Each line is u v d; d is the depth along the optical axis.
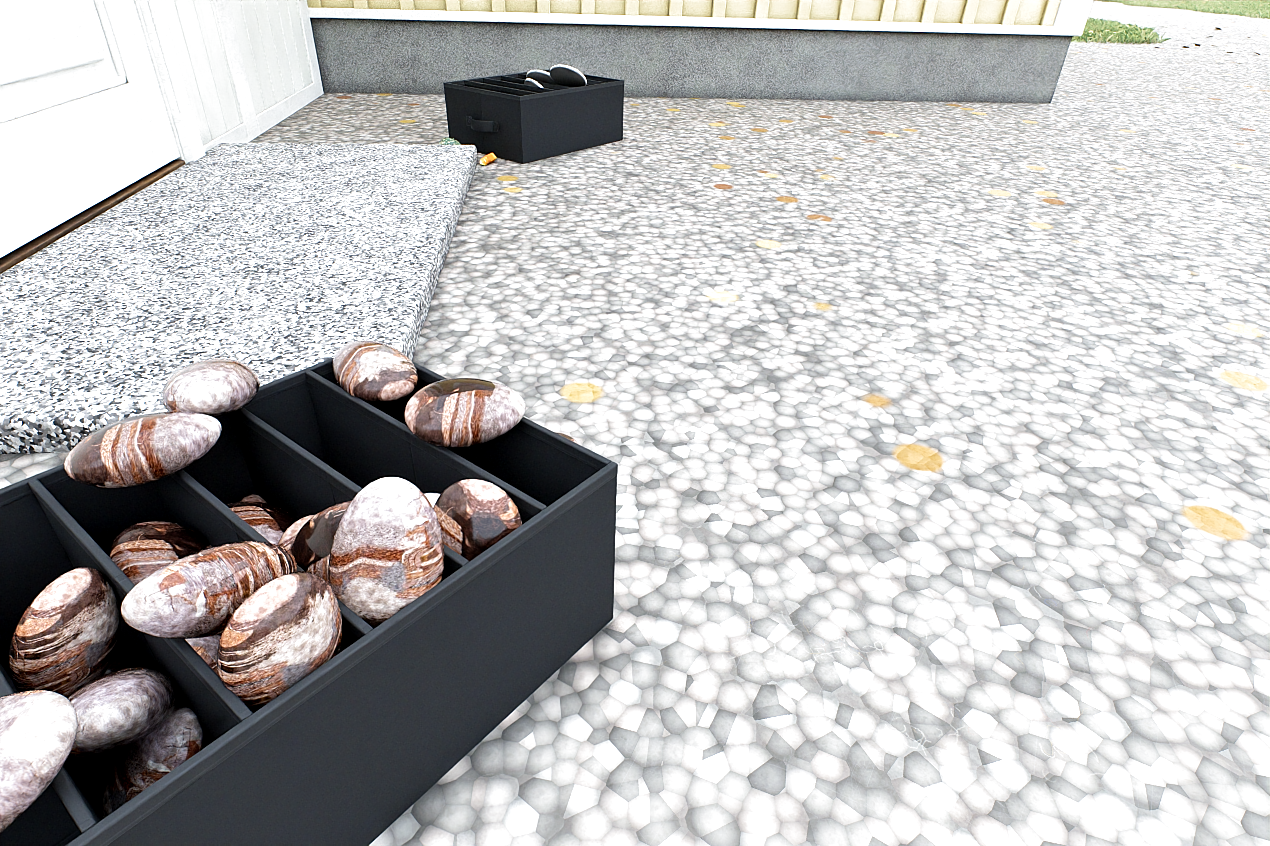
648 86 2.696
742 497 0.731
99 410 0.756
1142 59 4.309
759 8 2.573
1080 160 2.035
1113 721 0.526
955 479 0.766
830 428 0.843
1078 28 2.694
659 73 2.675
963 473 0.776
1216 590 0.640
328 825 0.402
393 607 0.396
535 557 0.469
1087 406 0.901
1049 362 0.997
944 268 1.291
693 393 0.901
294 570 0.397
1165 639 0.592
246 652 0.336
